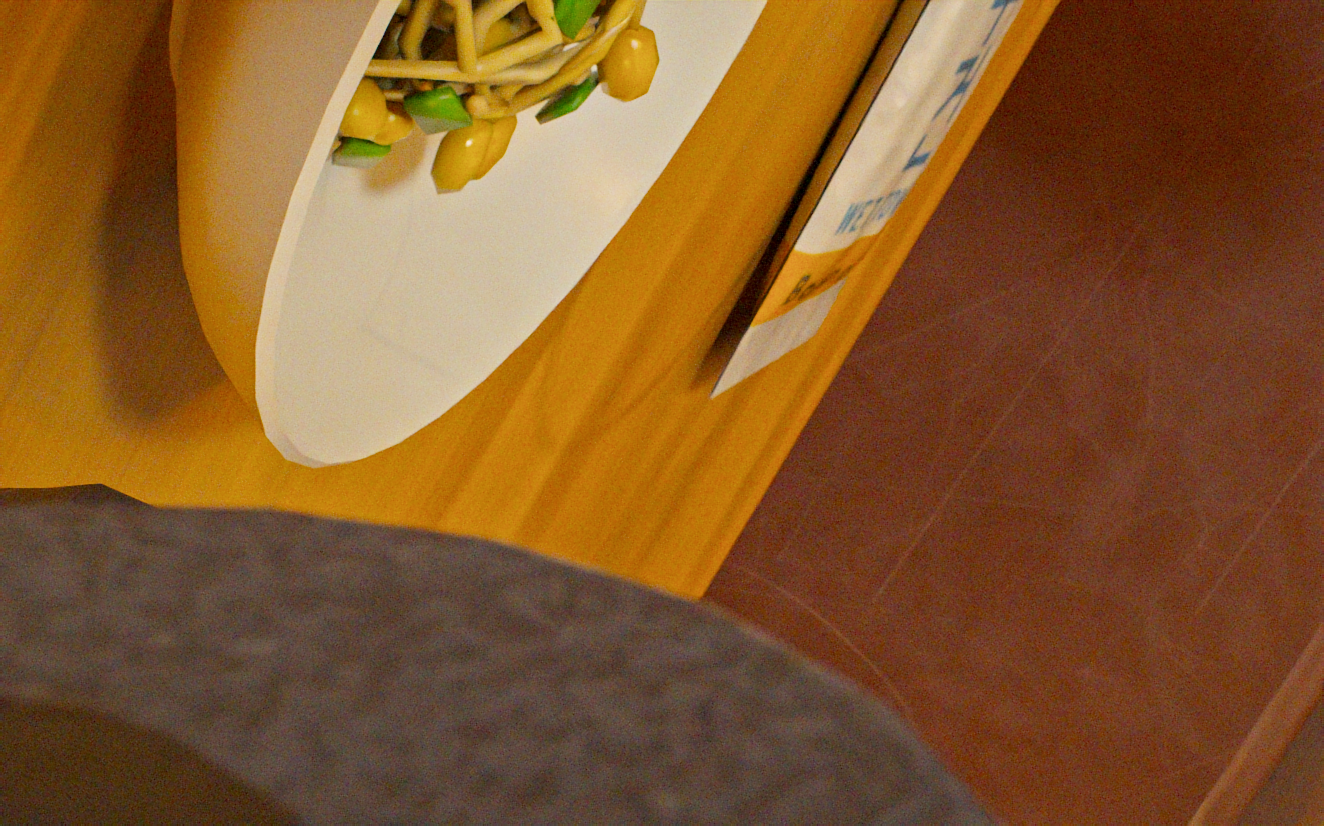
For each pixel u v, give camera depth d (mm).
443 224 299
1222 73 943
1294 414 948
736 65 426
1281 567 955
